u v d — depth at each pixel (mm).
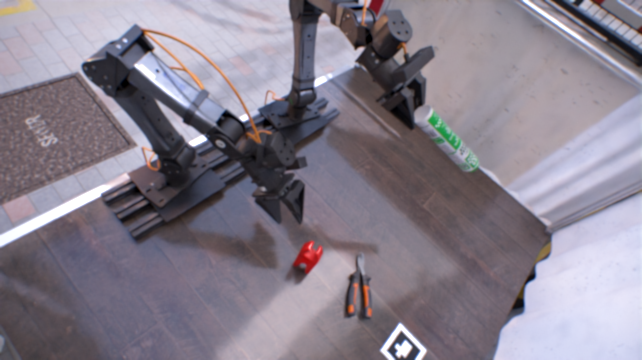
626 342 637
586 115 1023
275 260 921
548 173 1206
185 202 902
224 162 1028
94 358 704
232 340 790
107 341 725
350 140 1238
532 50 1024
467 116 1278
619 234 918
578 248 1027
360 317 900
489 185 1309
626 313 680
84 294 760
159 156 794
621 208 1032
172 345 753
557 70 1012
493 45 1099
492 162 1314
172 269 838
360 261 975
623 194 1032
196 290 827
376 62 710
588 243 1008
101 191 896
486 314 1006
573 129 1064
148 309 778
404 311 942
